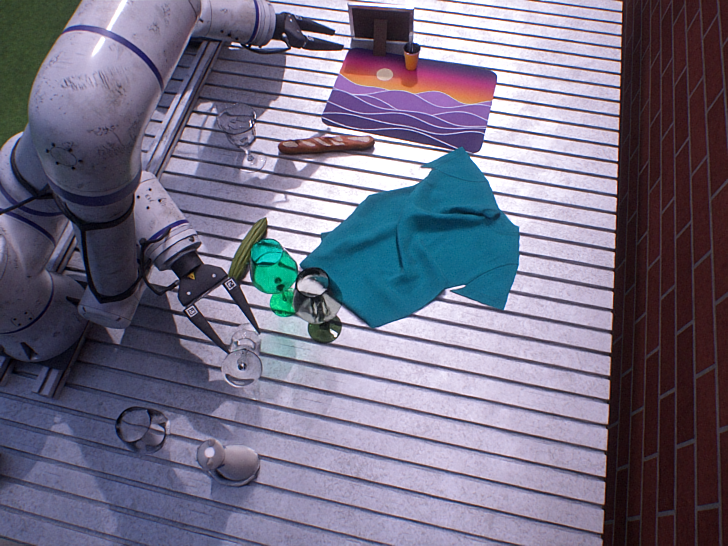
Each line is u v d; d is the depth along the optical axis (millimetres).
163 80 649
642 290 1364
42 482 1113
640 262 1417
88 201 676
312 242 1341
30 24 3108
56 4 3176
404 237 1311
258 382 1193
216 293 1289
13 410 1180
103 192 665
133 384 1198
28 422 1168
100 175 628
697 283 1076
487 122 1486
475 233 1336
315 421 1153
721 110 1115
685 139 1275
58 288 1149
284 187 1414
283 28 1260
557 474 1093
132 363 1219
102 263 885
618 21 1645
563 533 1046
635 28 1905
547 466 1112
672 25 1518
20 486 1111
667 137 1395
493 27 1647
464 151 1443
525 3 1690
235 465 1038
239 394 1183
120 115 590
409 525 1061
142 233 1024
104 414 1171
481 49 1609
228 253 1334
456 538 1048
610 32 1626
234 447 1055
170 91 1571
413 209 1331
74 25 598
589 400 1156
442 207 1361
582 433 1127
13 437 1155
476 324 1237
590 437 1123
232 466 1035
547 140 1456
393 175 1425
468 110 1506
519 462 1117
